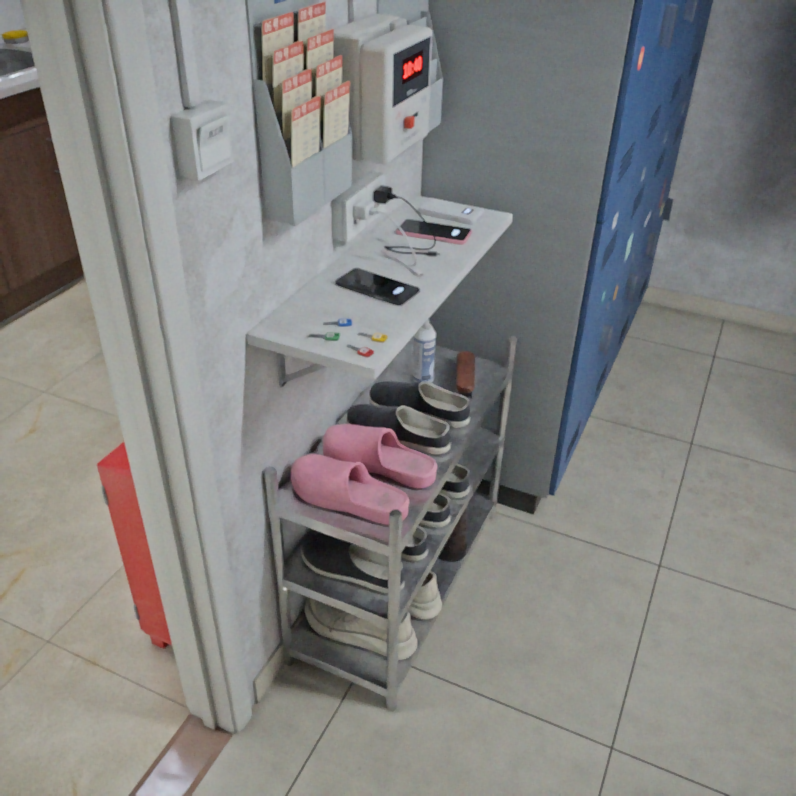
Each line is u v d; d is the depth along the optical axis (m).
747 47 2.786
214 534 1.446
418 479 1.650
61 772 1.711
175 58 1.049
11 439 2.617
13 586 2.120
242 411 1.449
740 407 2.837
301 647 1.898
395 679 1.780
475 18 1.684
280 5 1.223
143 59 0.978
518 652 1.981
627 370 3.017
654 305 3.431
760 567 2.224
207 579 1.495
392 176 1.781
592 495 2.450
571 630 2.038
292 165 1.276
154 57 1.014
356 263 1.616
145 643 1.982
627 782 1.717
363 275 1.554
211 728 1.796
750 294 3.241
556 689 1.898
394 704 1.835
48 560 2.196
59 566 2.179
